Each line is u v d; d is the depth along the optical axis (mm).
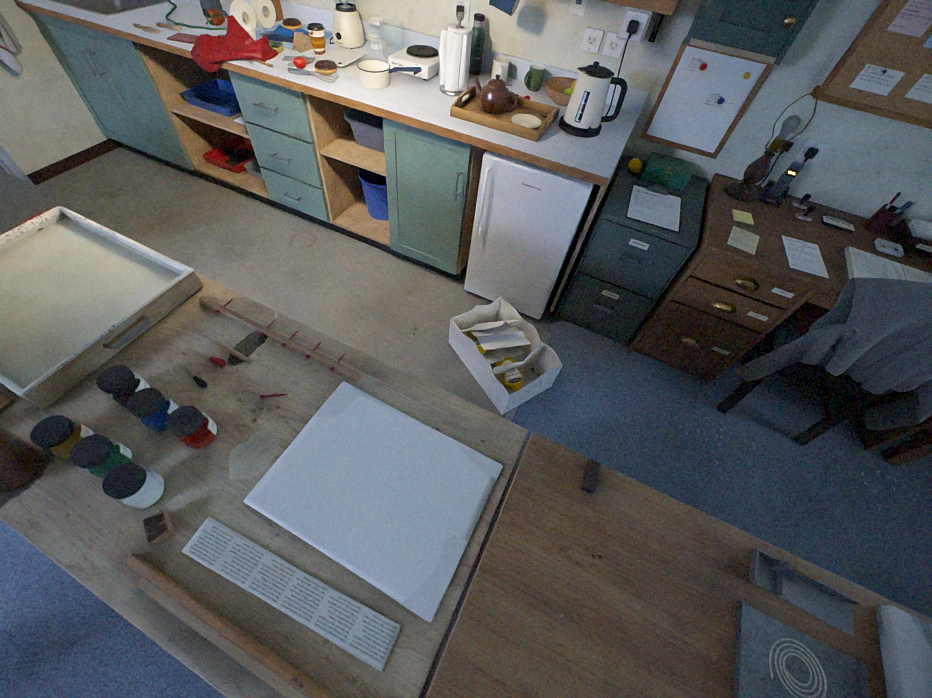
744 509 1641
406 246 2247
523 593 647
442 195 1882
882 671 615
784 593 672
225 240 2411
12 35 2217
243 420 814
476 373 1907
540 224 1718
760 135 1688
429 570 671
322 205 2311
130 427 787
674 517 739
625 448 1771
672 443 1802
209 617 600
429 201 1943
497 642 605
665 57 1649
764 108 1620
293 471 754
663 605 651
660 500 757
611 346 2125
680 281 1679
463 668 583
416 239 2172
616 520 728
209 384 858
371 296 2217
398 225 2152
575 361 2046
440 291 2280
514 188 1652
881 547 1585
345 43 2014
